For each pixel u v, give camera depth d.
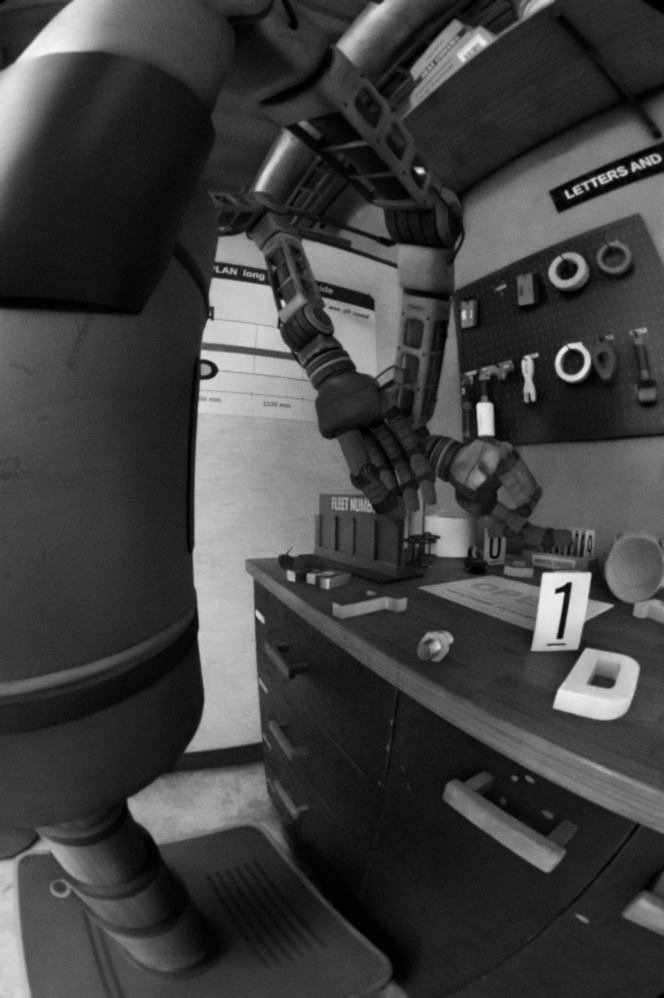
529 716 0.213
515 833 0.153
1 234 0.069
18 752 0.091
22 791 0.086
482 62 0.331
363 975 0.187
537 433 0.876
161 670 0.178
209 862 0.455
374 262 1.329
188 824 0.764
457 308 1.109
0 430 0.099
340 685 0.489
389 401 0.604
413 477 0.645
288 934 0.286
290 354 1.187
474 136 0.656
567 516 0.808
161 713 0.174
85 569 0.136
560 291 0.730
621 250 0.519
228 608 1.128
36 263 0.088
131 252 0.125
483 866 0.201
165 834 0.694
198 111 0.100
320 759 0.551
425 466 0.617
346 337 1.279
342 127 0.232
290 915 0.335
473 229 0.984
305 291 0.597
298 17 0.086
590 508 0.744
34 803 0.088
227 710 1.126
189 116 0.098
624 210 0.467
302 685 0.620
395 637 0.406
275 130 1.545
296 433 1.211
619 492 0.666
